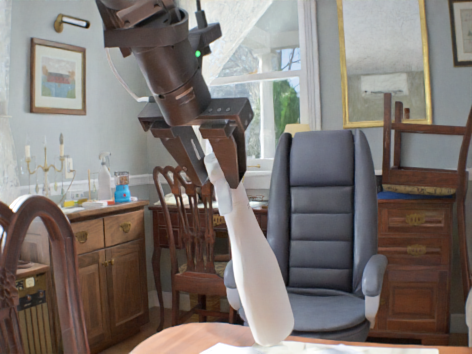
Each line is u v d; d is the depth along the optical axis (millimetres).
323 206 2295
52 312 2483
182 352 755
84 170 3223
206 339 811
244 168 580
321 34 3211
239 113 496
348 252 2234
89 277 2722
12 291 691
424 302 2575
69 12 3065
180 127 567
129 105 3677
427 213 2555
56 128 2984
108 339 2845
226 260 3009
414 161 2970
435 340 2535
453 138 2846
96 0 447
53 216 796
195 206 2752
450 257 2501
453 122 2842
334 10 3160
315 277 2280
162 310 3279
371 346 731
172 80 494
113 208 2896
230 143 529
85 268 2702
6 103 2455
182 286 2873
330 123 3214
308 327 1832
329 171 2274
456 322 2851
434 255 2550
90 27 3261
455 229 2860
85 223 2703
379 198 2673
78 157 3171
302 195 2342
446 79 2848
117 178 3063
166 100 509
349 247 2236
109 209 2862
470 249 2816
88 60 3252
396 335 2641
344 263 2235
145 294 3208
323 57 3213
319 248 2285
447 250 2507
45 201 791
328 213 2292
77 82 3139
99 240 2809
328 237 2275
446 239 2509
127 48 483
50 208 796
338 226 2257
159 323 3479
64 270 781
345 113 3144
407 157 2989
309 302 2114
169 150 593
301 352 732
